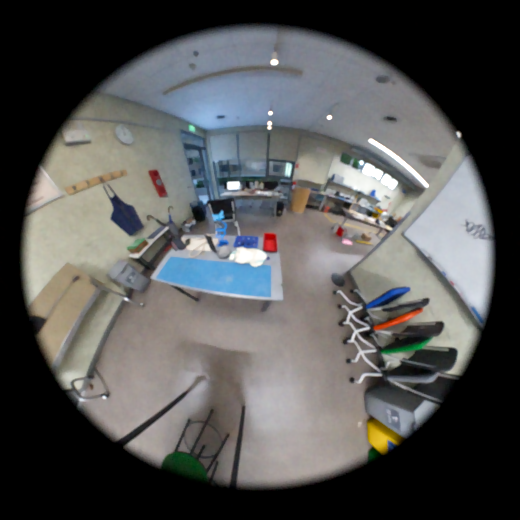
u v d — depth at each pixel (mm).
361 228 2850
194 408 318
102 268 583
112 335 507
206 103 718
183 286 506
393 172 1543
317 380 524
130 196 834
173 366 547
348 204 3089
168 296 1070
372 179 2242
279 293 510
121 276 709
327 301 1111
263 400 437
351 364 557
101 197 451
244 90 548
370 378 390
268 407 390
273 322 969
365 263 1069
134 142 527
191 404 338
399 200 2315
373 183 2337
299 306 1089
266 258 679
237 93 600
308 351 736
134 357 467
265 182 2171
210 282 538
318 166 2539
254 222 2443
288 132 1837
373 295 867
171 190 1614
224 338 831
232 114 1188
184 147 1488
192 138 2115
